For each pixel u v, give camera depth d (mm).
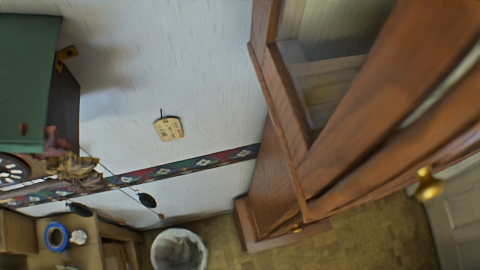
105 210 1038
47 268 847
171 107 502
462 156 272
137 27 314
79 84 371
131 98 443
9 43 203
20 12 222
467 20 63
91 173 309
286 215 607
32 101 201
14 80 196
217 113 566
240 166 920
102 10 272
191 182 950
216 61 418
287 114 290
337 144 191
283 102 294
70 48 301
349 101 161
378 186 199
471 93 73
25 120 191
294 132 281
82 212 638
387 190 230
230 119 604
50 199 778
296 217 650
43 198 755
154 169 758
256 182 957
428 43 86
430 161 138
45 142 208
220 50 397
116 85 402
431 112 97
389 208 1712
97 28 293
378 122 135
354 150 168
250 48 372
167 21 320
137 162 686
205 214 1596
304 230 1268
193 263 1570
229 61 426
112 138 544
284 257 1599
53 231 908
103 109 446
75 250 887
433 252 1573
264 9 274
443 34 76
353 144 168
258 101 563
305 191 285
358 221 1682
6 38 203
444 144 122
